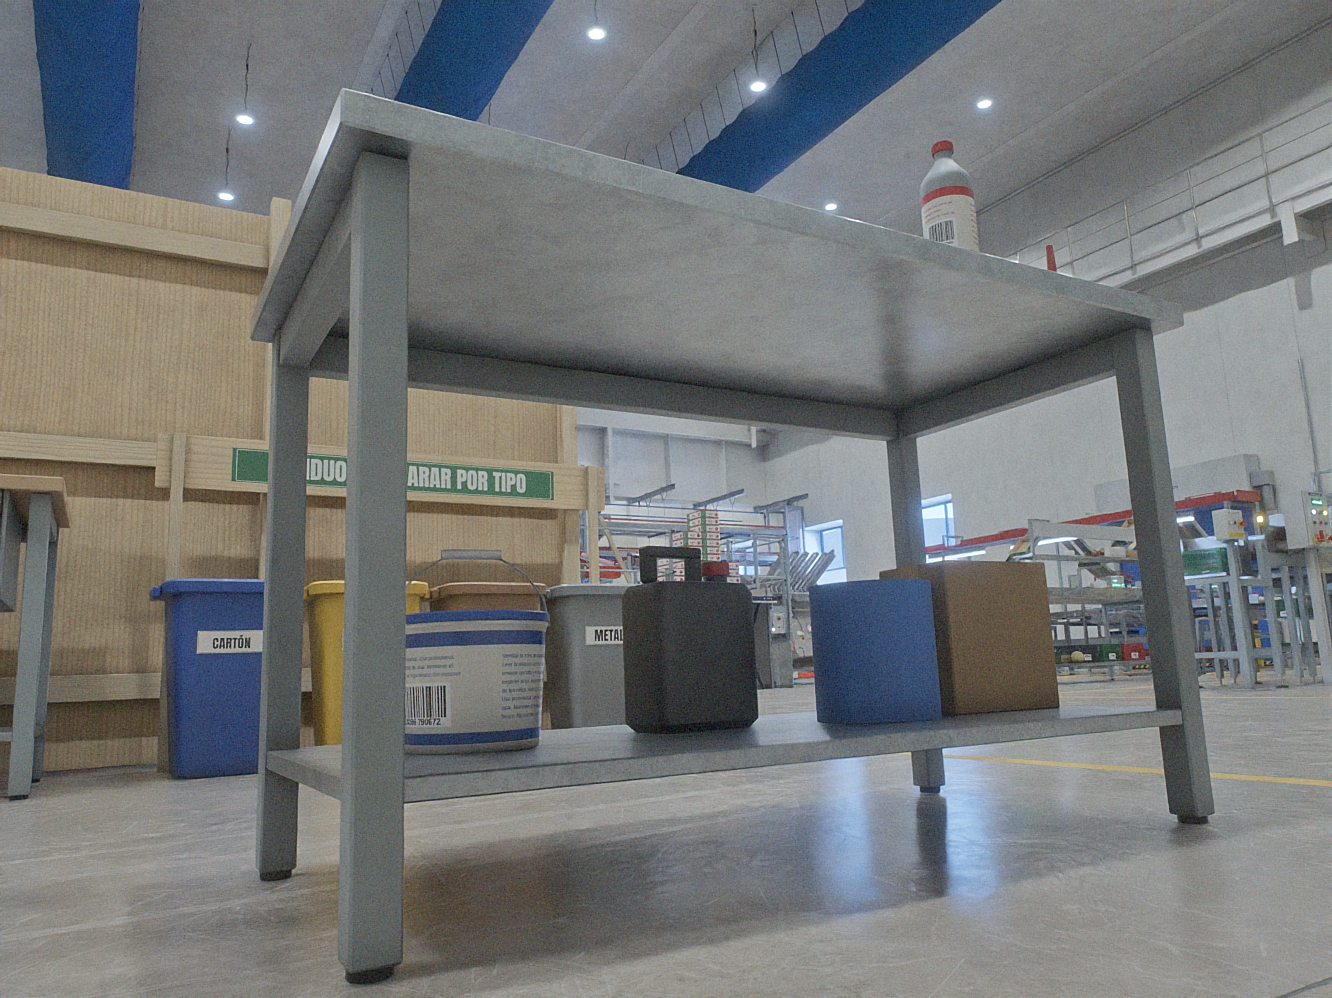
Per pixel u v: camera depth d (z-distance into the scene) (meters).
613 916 1.094
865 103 13.561
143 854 1.642
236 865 1.505
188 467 3.545
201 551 3.675
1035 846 1.401
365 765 0.909
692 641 1.451
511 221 1.184
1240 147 15.629
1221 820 1.554
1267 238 15.058
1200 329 16.048
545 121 16.410
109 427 3.590
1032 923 0.996
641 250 1.280
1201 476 15.489
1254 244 15.262
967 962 0.876
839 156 17.918
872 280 1.411
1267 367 15.077
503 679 1.214
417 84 13.215
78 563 3.468
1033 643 1.709
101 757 3.405
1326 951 0.866
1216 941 0.909
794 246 1.287
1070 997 0.775
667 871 1.329
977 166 18.467
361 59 14.590
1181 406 16.265
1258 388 15.180
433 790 0.941
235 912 1.187
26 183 3.588
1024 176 18.937
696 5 13.690
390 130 0.986
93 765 3.389
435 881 1.324
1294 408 14.699
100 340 3.624
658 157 17.247
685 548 1.536
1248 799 1.760
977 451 20.068
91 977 0.938
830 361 1.779
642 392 1.825
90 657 3.438
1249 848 1.327
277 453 1.471
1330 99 13.829
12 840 1.865
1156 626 1.594
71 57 11.854
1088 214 18.044
